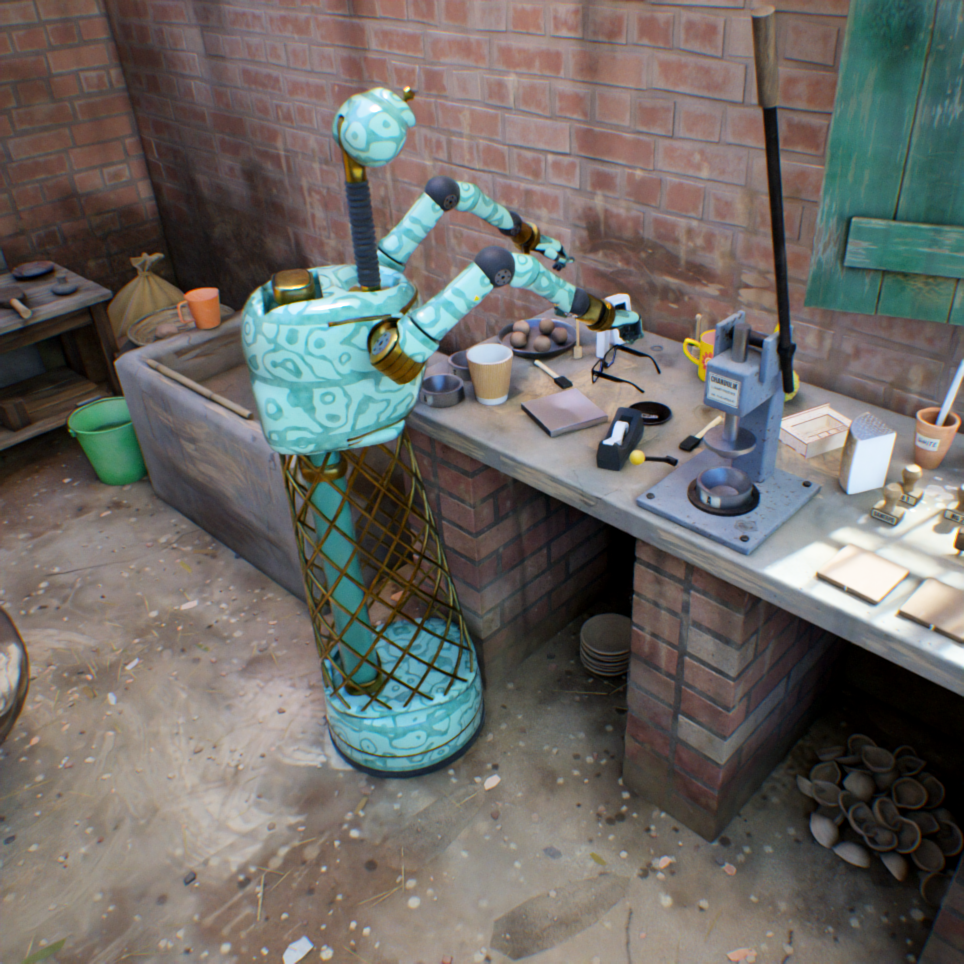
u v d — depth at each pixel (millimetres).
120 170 3782
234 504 2816
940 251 1654
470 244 2701
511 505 2234
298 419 1710
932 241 1651
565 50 2177
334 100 2836
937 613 1435
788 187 1943
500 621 2394
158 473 3167
